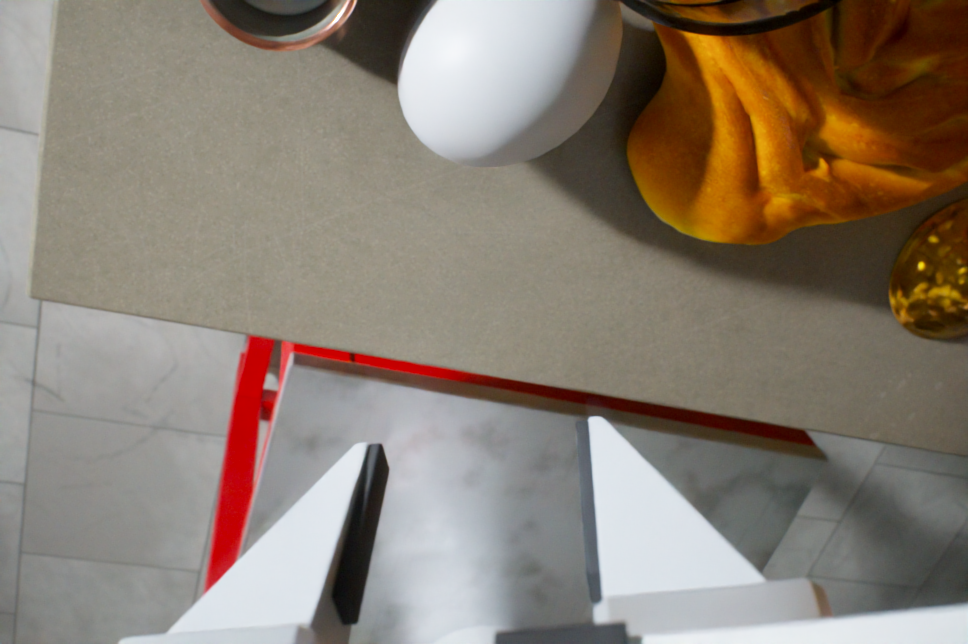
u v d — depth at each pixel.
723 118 0.313
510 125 0.280
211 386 1.430
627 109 0.349
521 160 0.301
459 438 0.558
